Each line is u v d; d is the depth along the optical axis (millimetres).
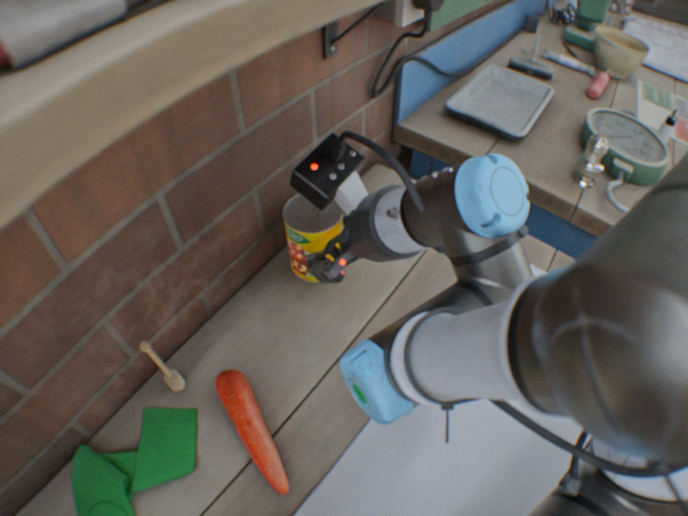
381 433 461
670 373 85
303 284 597
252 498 411
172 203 417
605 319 100
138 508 390
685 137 783
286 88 478
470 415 472
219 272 540
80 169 304
